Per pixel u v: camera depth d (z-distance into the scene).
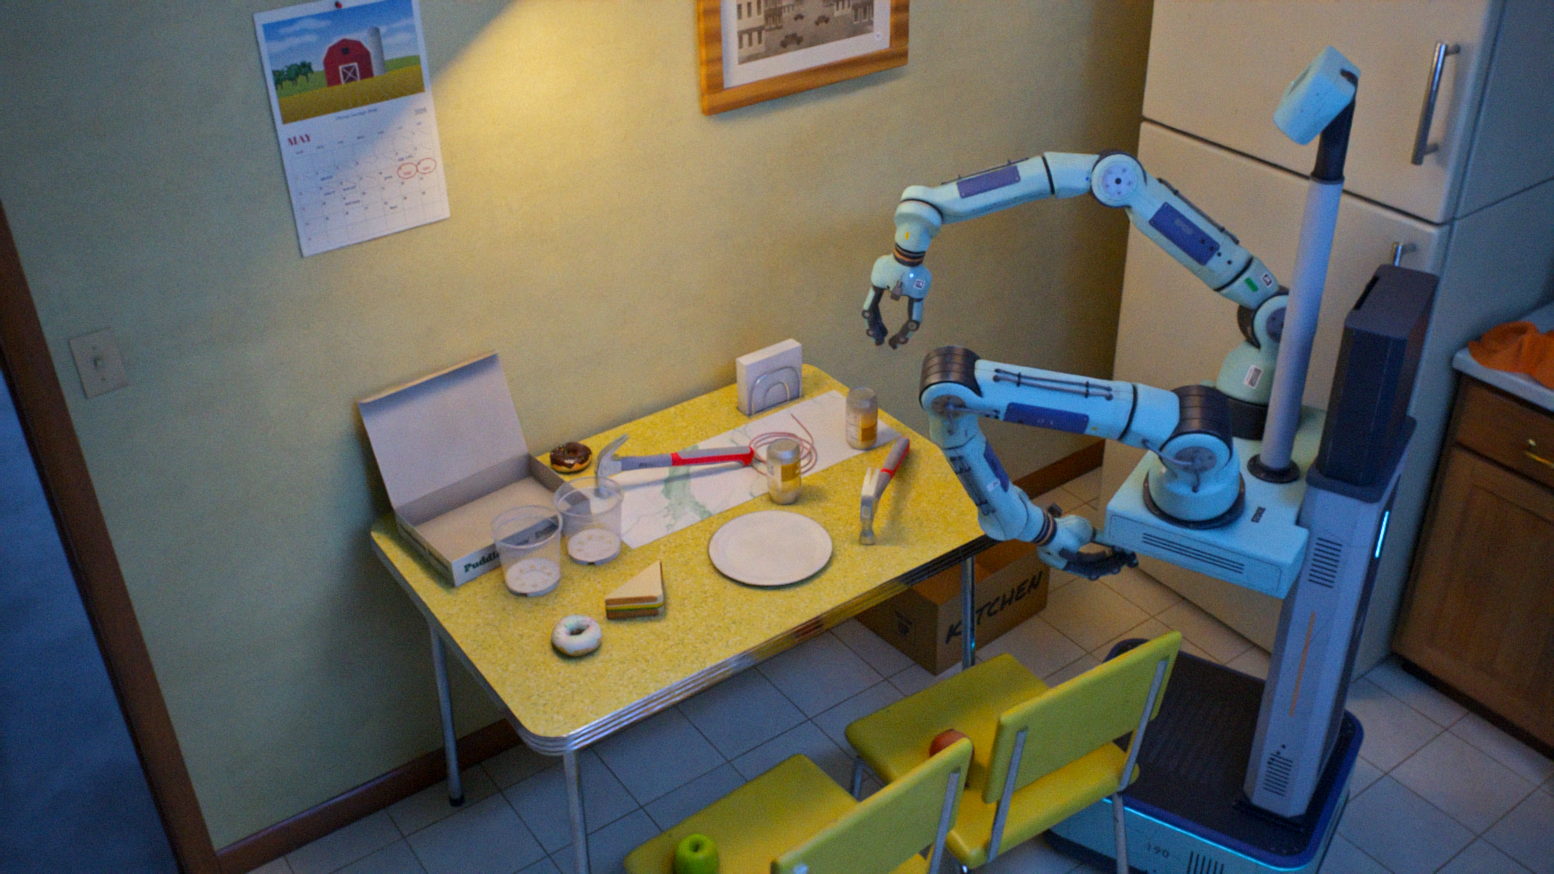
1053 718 2.274
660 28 2.758
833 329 3.372
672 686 2.387
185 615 2.675
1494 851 2.983
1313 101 2.139
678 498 2.845
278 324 2.546
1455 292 2.884
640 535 2.742
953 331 3.626
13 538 4.034
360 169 2.513
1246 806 2.754
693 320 3.109
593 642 2.444
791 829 2.472
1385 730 3.294
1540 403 2.821
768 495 2.849
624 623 2.522
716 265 3.083
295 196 2.464
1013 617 3.609
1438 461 3.171
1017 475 4.041
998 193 2.610
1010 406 2.303
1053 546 2.618
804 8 2.912
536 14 2.593
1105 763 2.590
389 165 2.542
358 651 2.947
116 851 3.051
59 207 2.245
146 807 3.159
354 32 2.406
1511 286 3.026
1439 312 2.878
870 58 3.051
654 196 2.913
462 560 2.601
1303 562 2.446
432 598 2.590
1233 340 3.245
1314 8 2.801
